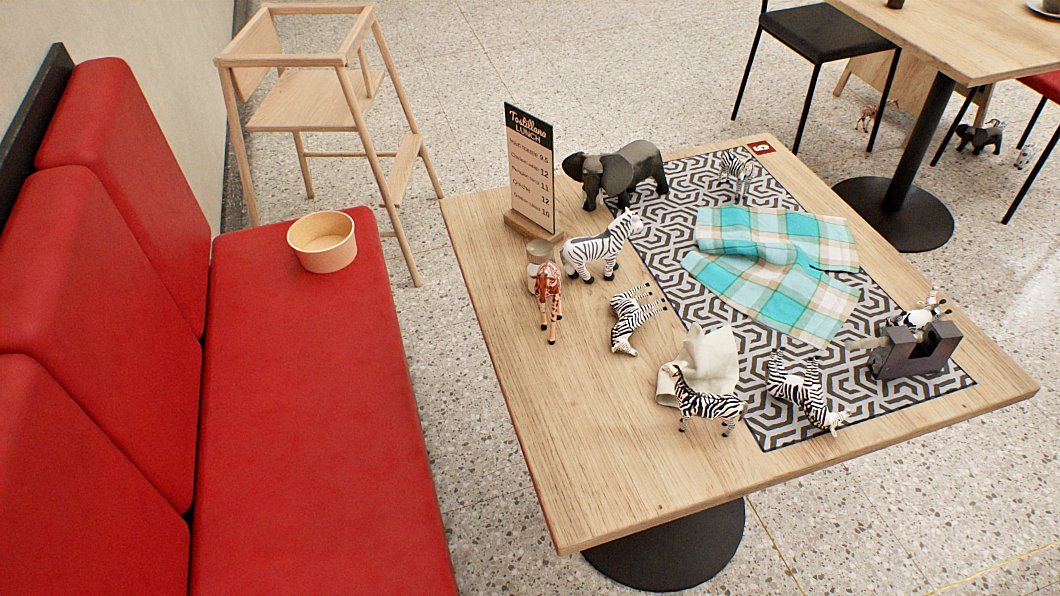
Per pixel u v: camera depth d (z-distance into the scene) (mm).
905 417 839
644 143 1108
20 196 921
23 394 687
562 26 3517
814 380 812
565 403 865
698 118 2809
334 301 1405
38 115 1059
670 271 1041
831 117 2798
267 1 3858
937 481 1580
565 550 733
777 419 840
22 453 656
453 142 2707
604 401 866
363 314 1376
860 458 1629
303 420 1188
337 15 3684
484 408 1757
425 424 1724
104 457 812
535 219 1094
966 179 2462
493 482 1601
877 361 869
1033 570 1423
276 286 1441
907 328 843
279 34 3515
